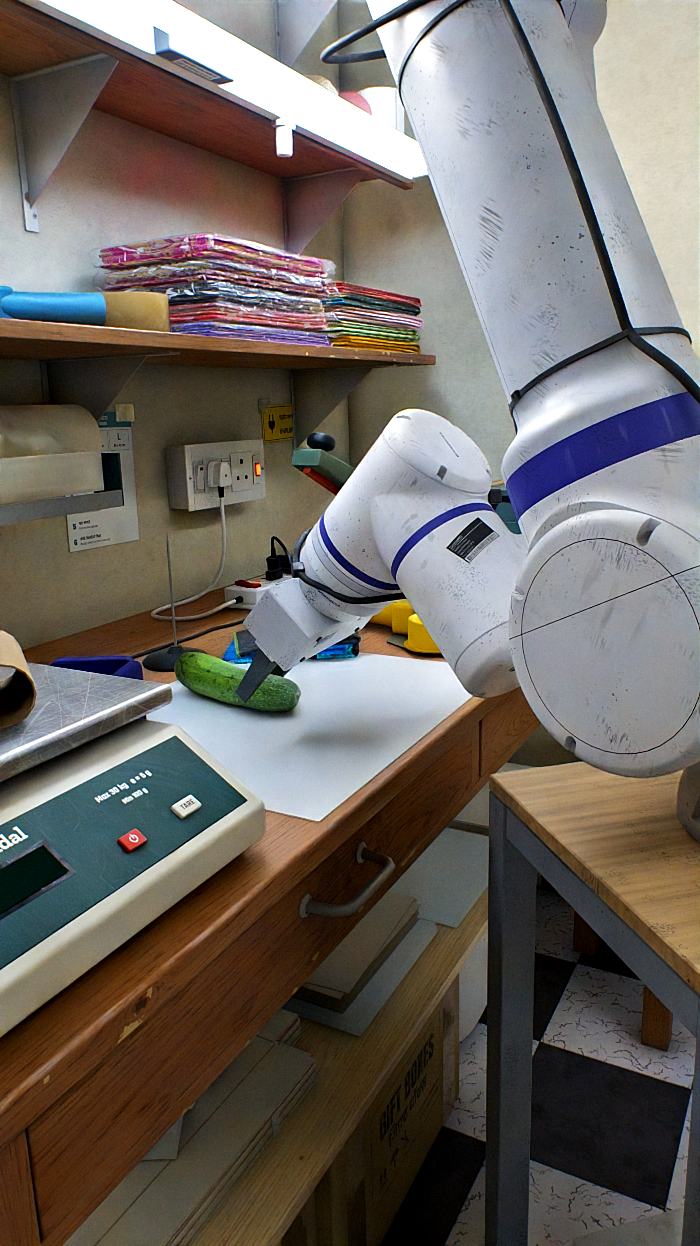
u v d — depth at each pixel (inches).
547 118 21.50
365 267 75.33
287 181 67.18
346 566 30.08
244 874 24.01
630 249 21.24
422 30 22.69
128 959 20.44
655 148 63.07
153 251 47.29
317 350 53.43
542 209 21.29
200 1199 31.92
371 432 78.45
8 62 43.27
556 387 21.28
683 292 64.25
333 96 47.00
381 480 28.35
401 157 59.04
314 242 71.77
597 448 19.99
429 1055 50.70
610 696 20.23
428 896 52.47
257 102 44.76
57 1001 19.05
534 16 22.04
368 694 38.47
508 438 72.73
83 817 21.22
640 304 20.92
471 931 49.76
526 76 21.66
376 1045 41.13
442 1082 53.44
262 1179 34.16
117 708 23.90
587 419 20.08
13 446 41.14
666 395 19.67
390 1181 47.06
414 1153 50.07
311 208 66.74
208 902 22.70
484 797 65.19
